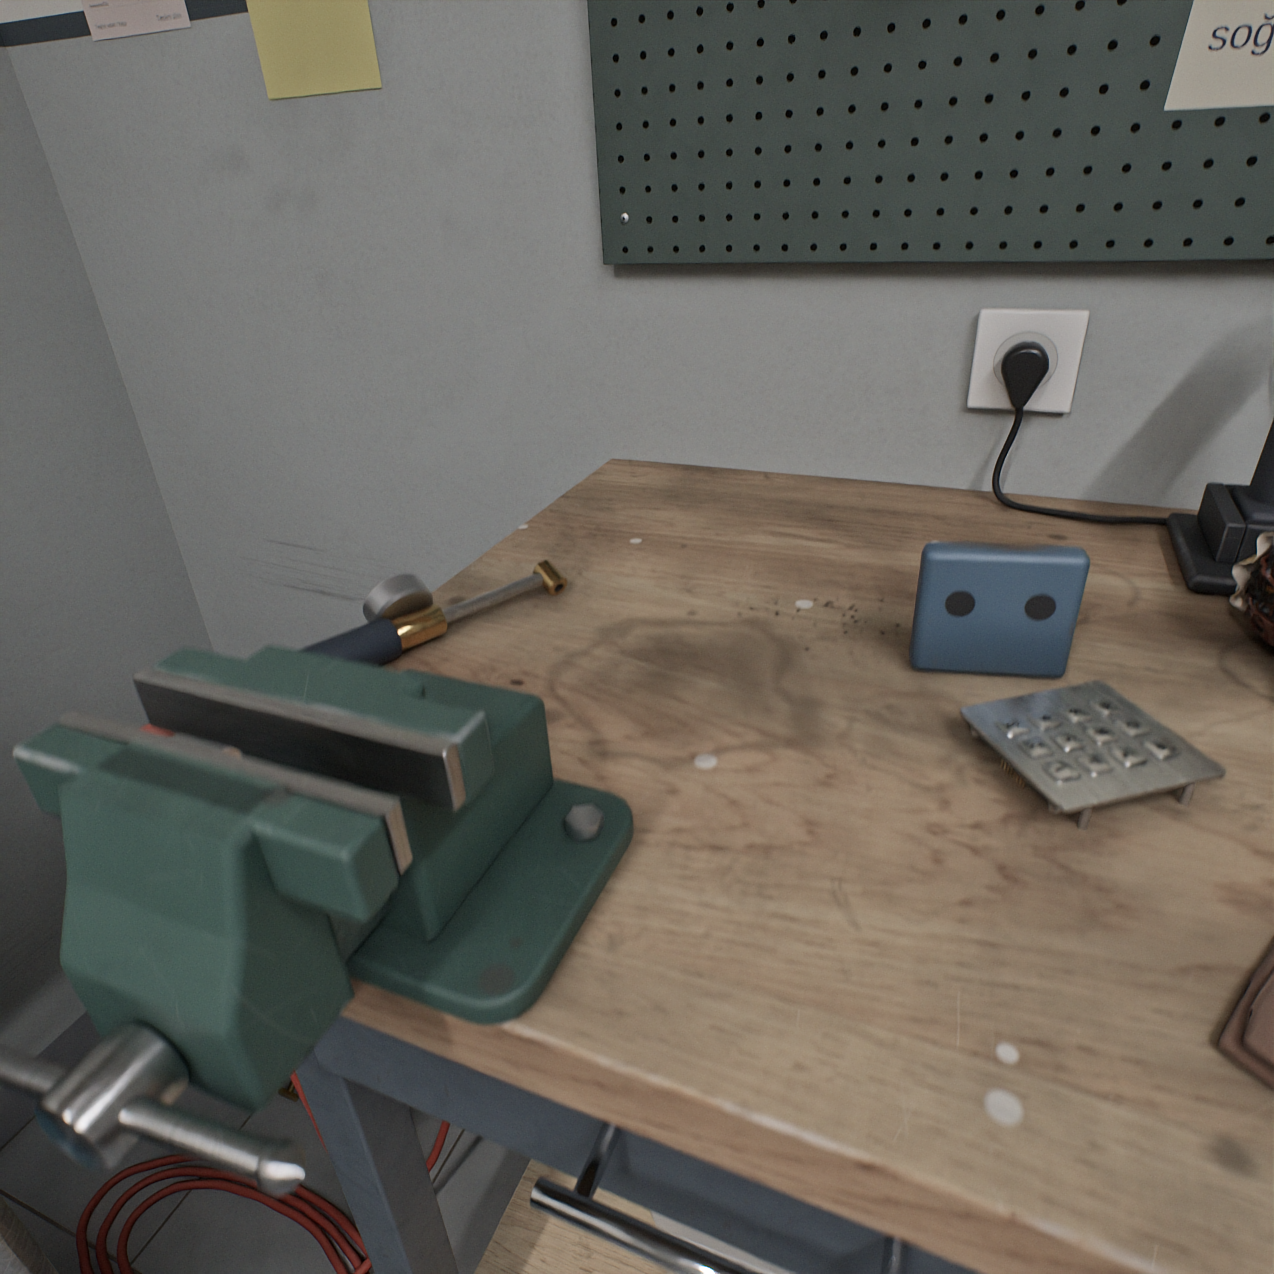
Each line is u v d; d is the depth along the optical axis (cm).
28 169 102.4
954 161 65.4
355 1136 55.6
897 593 61.1
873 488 80.0
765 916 35.9
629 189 76.1
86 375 112.5
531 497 99.3
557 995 33.0
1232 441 68.9
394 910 33.6
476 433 98.1
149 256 104.9
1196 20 56.4
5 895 113.3
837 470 83.3
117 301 110.6
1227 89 57.4
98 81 95.7
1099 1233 24.9
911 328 74.5
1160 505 73.2
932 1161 26.9
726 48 67.8
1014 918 35.1
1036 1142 27.2
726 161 71.8
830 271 74.9
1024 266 68.8
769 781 43.6
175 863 24.3
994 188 65.2
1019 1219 25.5
